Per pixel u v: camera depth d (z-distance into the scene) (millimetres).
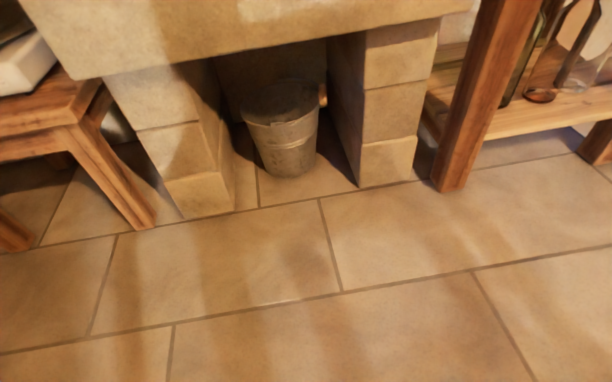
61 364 674
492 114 684
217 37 515
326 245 796
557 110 759
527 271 692
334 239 806
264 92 944
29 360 688
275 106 984
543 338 602
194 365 642
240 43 526
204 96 785
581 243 722
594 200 794
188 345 670
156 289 769
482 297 666
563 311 630
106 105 782
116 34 492
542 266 696
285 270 763
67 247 890
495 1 535
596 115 734
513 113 770
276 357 634
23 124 600
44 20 466
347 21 523
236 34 515
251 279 757
